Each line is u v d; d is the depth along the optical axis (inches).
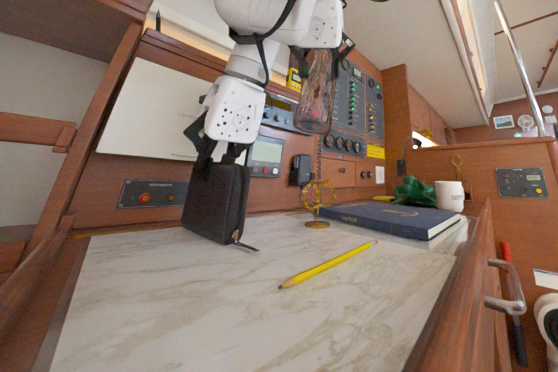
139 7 11.86
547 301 21.69
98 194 10.84
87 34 13.07
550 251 23.60
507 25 34.81
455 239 12.22
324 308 5.30
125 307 4.58
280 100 22.86
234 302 5.29
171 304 4.92
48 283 5.36
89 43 14.12
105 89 10.41
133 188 12.11
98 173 11.01
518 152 28.97
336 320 4.84
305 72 17.36
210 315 4.68
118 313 4.36
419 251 9.77
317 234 12.42
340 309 5.28
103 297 4.83
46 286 5.22
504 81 90.76
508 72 83.16
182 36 22.84
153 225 12.06
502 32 59.14
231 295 5.59
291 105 24.05
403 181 30.58
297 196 23.06
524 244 25.45
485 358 5.79
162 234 10.05
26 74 13.33
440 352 3.03
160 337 3.86
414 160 39.31
